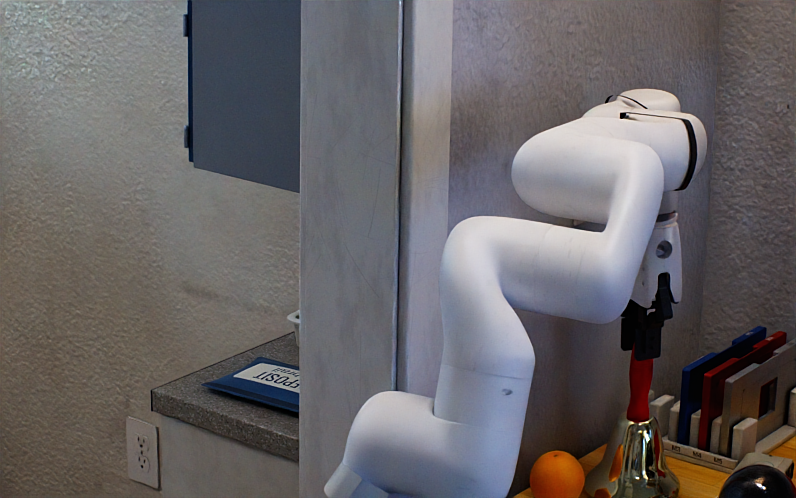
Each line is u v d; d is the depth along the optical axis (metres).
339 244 2.246
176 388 2.661
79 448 3.669
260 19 2.393
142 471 3.572
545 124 2.384
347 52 2.173
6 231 3.646
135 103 3.365
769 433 2.625
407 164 2.168
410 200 2.180
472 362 1.885
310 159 2.242
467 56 2.232
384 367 2.250
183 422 2.642
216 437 2.611
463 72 2.233
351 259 2.241
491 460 1.888
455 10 2.197
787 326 2.716
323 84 2.204
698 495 2.470
